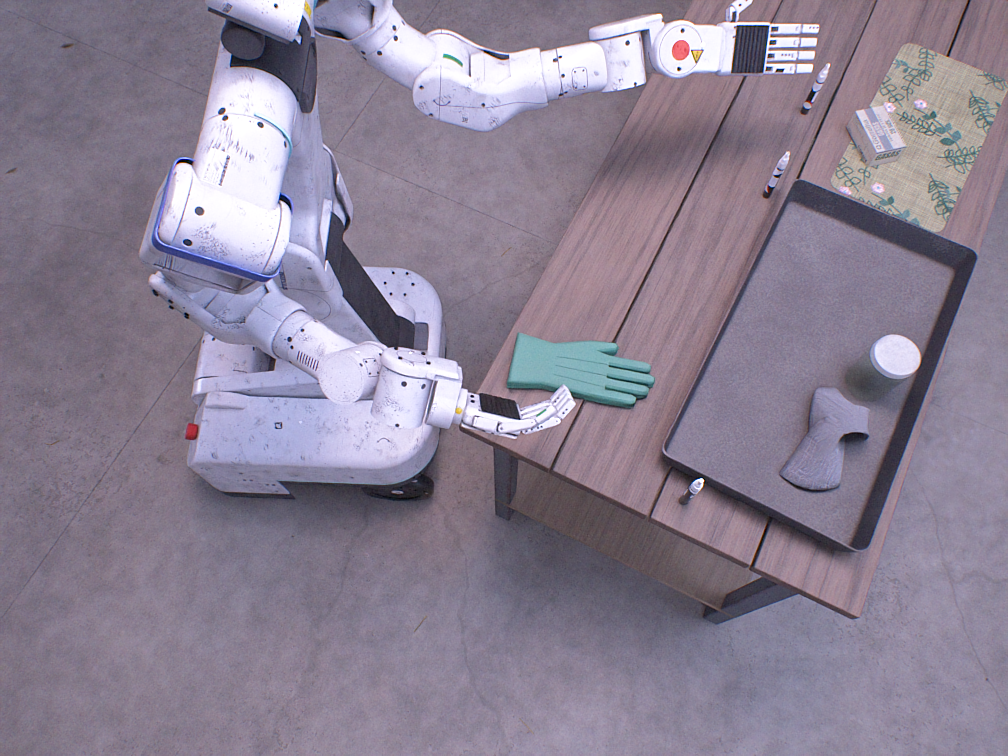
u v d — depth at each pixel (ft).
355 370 3.640
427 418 3.777
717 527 4.175
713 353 4.523
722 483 4.062
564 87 4.138
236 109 2.967
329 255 4.489
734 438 4.347
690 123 5.163
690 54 4.042
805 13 5.503
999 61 5.324
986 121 5.133
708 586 6.040
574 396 4.433
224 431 5.866
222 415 5.914
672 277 4.738
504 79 4.102
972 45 5.378
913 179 4.972
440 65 3.990
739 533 4.162
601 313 4.653
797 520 3.987
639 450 4.337
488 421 3.537
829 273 4.726
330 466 5.807
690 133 5.133
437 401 3.621
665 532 6.197
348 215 4.868
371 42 3.895
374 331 5.245
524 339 4.490
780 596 4.927
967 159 5.024
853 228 4.833
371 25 3.836
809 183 4.749
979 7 5.504
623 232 4.859
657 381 4.489
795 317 4.619
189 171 2.906
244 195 2.996
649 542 6.169
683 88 5.271
